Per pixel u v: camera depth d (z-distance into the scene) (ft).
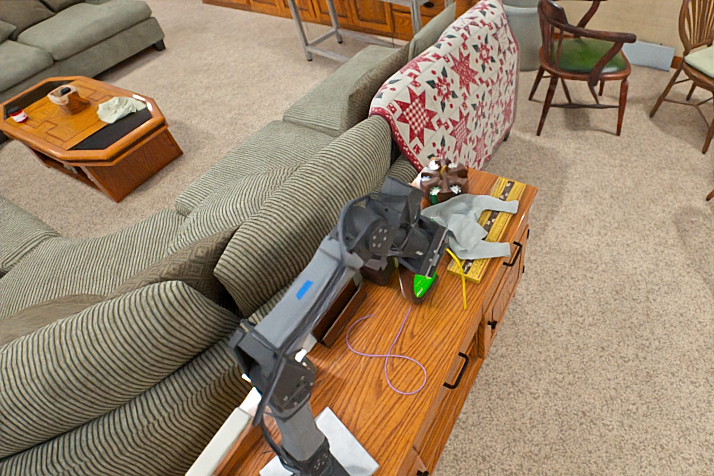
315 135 6.591
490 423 5.132
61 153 6.754
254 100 10.127
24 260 4.974
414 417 3.011
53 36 9.644
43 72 9.475
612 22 10.849
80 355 2.748
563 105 8.572
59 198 7.891
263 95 10.273
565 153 8.617
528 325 6.029
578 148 8.724
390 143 4.763
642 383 5.438
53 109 7.712
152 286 3.043
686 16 7.801
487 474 4.749
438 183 4.315
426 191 4.313
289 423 2.086
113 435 2.992
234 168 6.052
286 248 3.647
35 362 2.673
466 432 5.063
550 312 6.167
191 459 3.615
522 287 6.463
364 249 2.042
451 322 3.527
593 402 5.286
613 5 10.543
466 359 3.606
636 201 7.678
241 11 13.979
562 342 5.846
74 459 2.875
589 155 8.569
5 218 5.458
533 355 5.723
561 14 7.147
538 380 5.489
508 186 4.541
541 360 5.674
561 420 5.145
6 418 2.594
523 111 9.645
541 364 5.636
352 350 3.348
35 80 9.352
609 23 10.900
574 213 7.491
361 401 3.088
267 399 1.699
